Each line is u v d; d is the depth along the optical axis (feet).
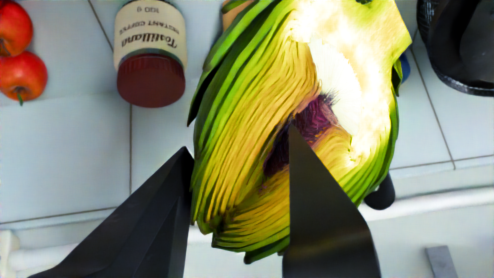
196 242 1.826
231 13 1.741
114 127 2.124
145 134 2.094
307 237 0.368
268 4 0.482
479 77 1.273
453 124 2.003
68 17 1.814
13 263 1.819
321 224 0.376
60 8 1.772
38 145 2.108
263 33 0.486
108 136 2.103
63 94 2.212
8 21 1.612
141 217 0.470
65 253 1.823
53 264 1.879
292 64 0.516
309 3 0.510
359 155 0.608
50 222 1.924
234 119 0.491
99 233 0.468
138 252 0.460
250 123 0.503
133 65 1.603
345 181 0.604
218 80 0.484
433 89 2.094
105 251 0.441
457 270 1.752
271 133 0.555
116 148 2.070
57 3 1.750
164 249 0.516
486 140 1.955
